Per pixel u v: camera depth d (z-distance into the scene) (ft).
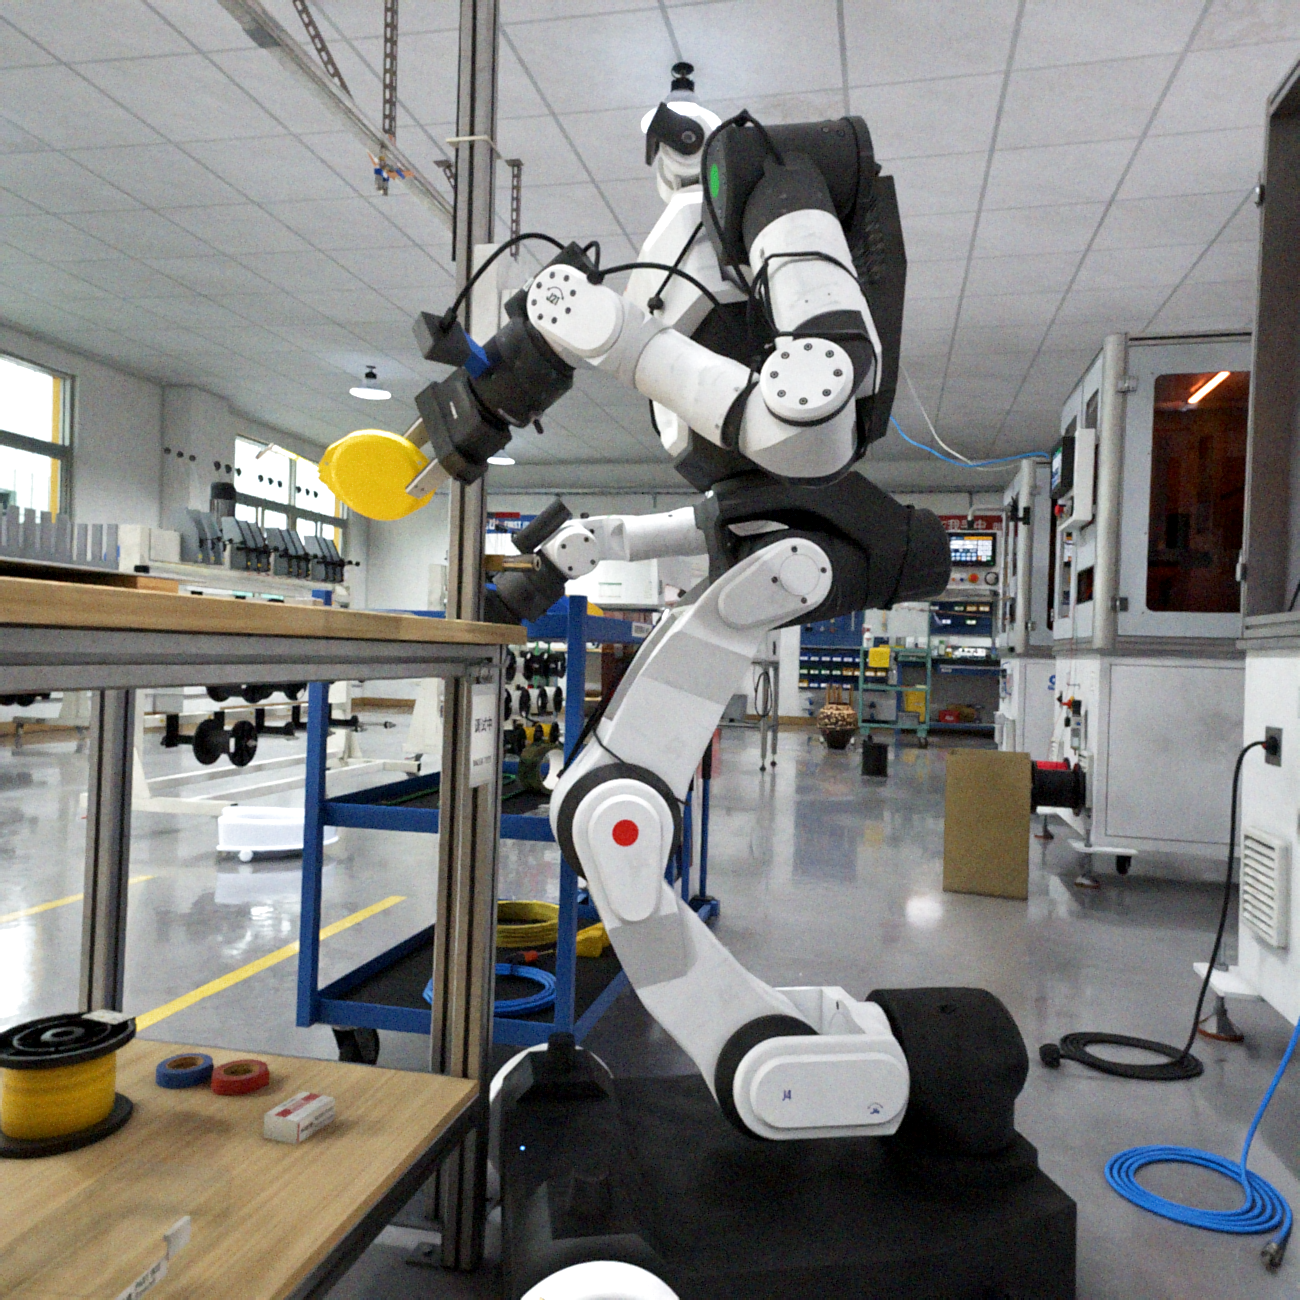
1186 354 11.707
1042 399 28.573
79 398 27.404
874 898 10.819
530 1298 3.088
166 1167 3.436
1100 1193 4.977
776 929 9.453
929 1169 3.929
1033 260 18.861
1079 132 14.387
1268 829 6.620
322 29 12.577
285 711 16.137
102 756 4.598
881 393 3.826
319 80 9.914
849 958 8.625
